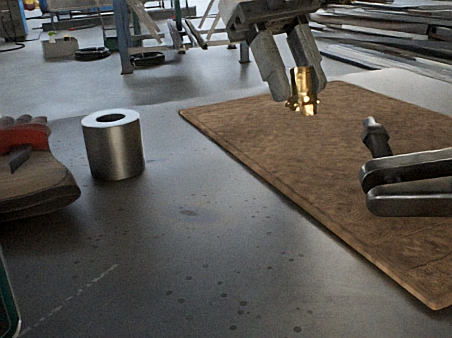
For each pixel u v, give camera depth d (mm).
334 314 288
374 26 4948
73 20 7953
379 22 4886
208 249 361
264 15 492
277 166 482
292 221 390
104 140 468
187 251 360
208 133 590
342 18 5476
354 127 572
